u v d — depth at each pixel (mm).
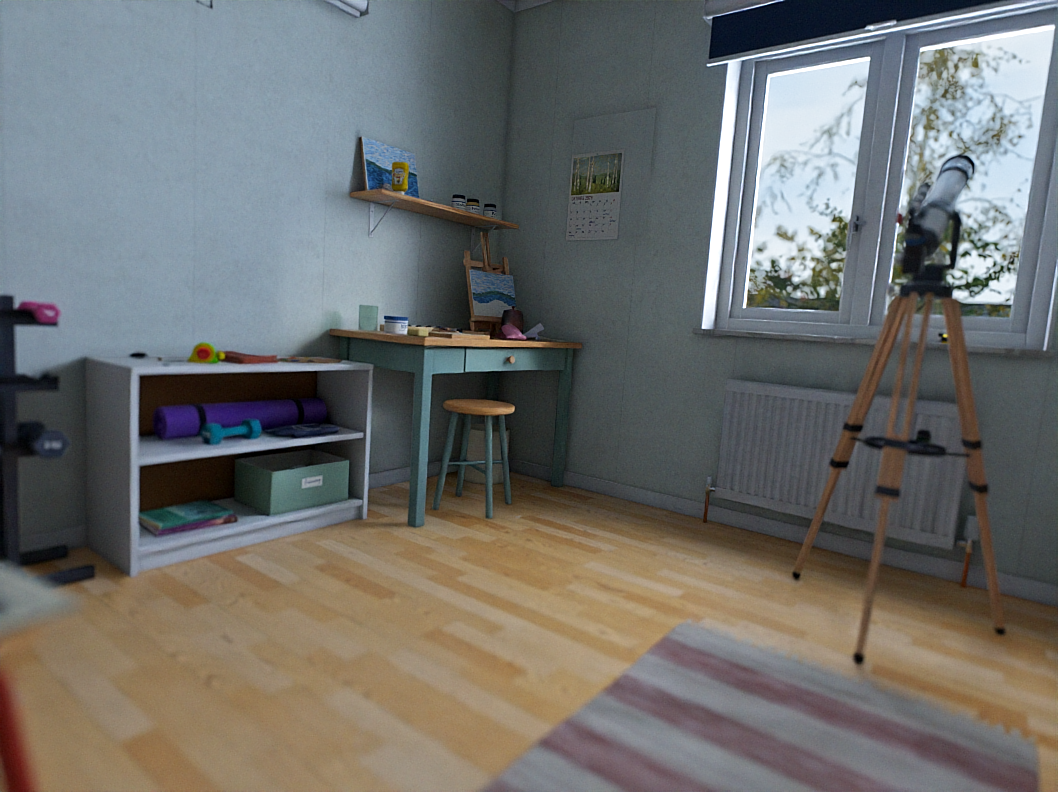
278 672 1452
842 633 1845
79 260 1992
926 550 2384
